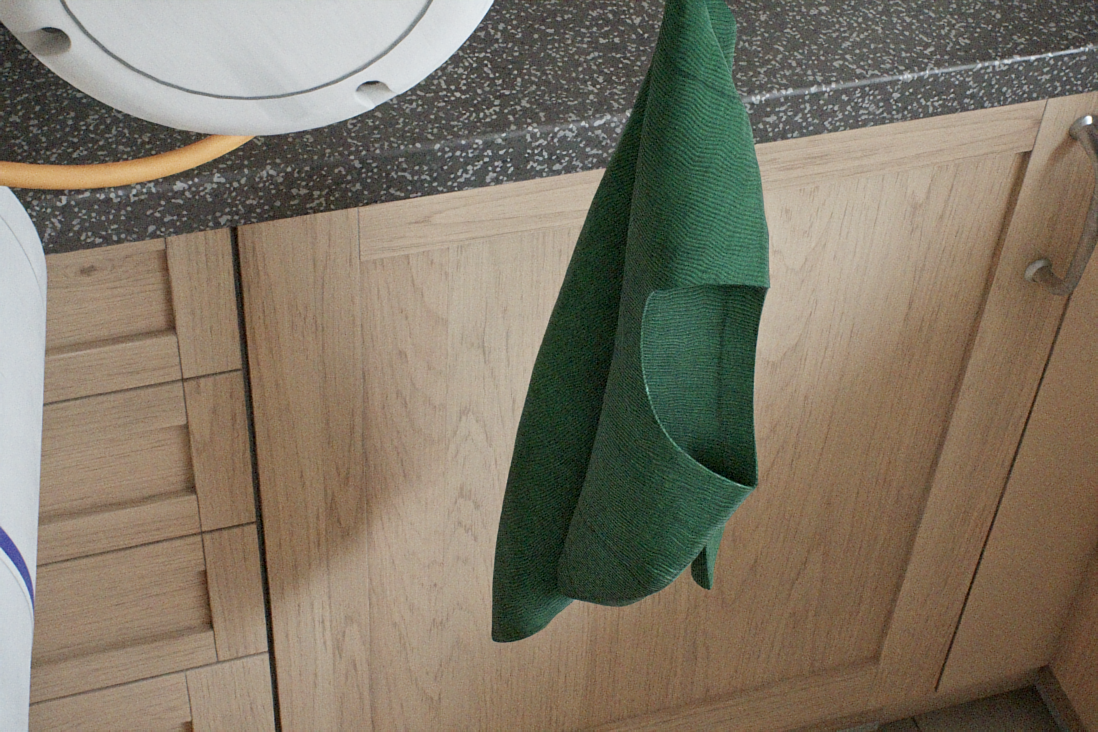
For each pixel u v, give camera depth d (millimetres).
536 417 977
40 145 958
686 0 782
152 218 956
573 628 1424
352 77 336
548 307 1167
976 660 1654
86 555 1178
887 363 1323
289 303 1081
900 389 1350
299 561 1247
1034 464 1463
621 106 1021
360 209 1050
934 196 1216
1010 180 1230
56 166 383
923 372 1345
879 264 1245
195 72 329
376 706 1409
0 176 373
